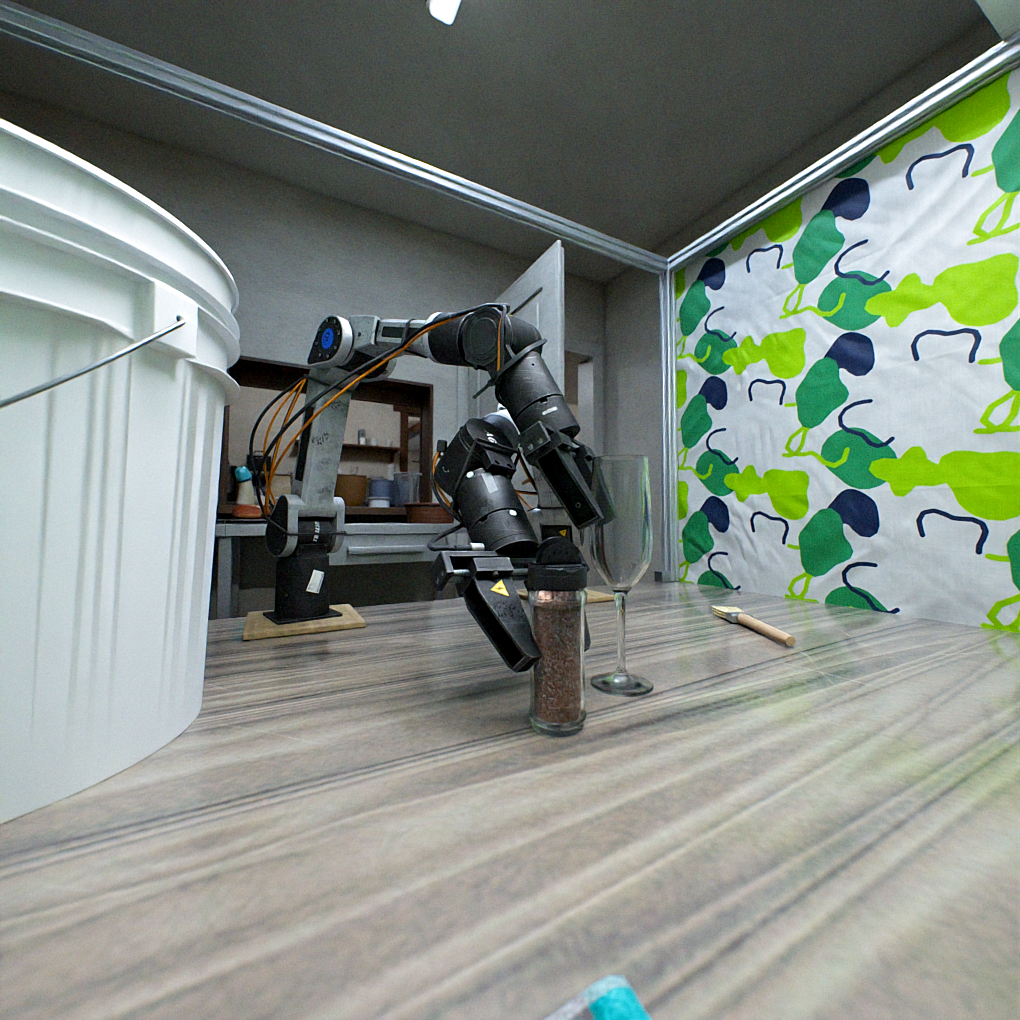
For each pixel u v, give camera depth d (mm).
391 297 2446
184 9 1465
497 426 504
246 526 1571
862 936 169
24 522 234
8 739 231
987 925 174
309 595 650
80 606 255
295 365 2198
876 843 218
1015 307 637
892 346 762
